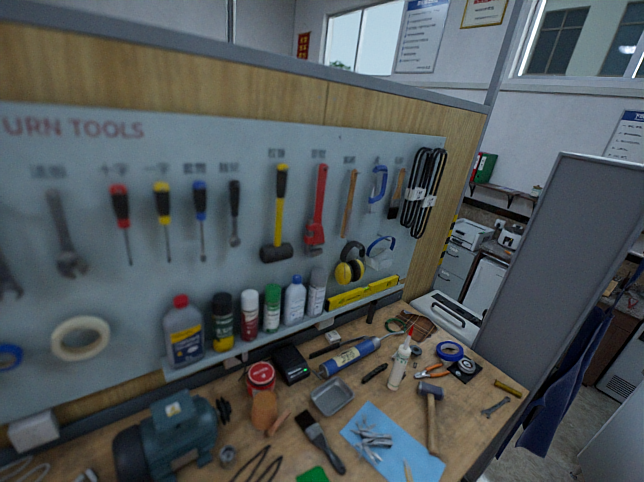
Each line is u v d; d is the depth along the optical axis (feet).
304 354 3.984
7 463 2.384
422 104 3.718
